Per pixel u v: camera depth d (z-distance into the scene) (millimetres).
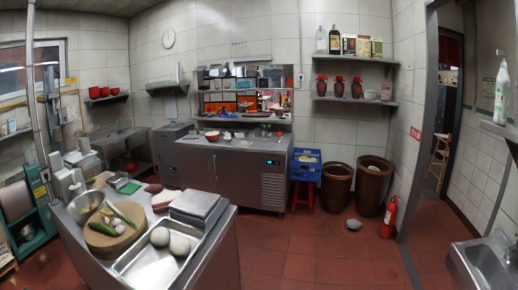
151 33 2956
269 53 2460
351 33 2065
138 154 3731
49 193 970
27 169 1221
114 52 2882
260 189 2200
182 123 2958
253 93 7228
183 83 2751
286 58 2409
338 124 2399
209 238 873
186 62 2872
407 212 1525
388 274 1323
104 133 2835
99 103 2714
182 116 3134
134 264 673
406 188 1598
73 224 815
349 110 2310
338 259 1624
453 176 1874
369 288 1257
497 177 974
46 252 1283
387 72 1976
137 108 3462
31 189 1244
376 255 1563
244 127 2828
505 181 383
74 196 936
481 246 420
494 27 830
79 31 2083
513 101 721
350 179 2122
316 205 2496
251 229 2141
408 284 1155
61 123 1893
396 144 1939
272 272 1580
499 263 289
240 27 2486
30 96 782
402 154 1761
